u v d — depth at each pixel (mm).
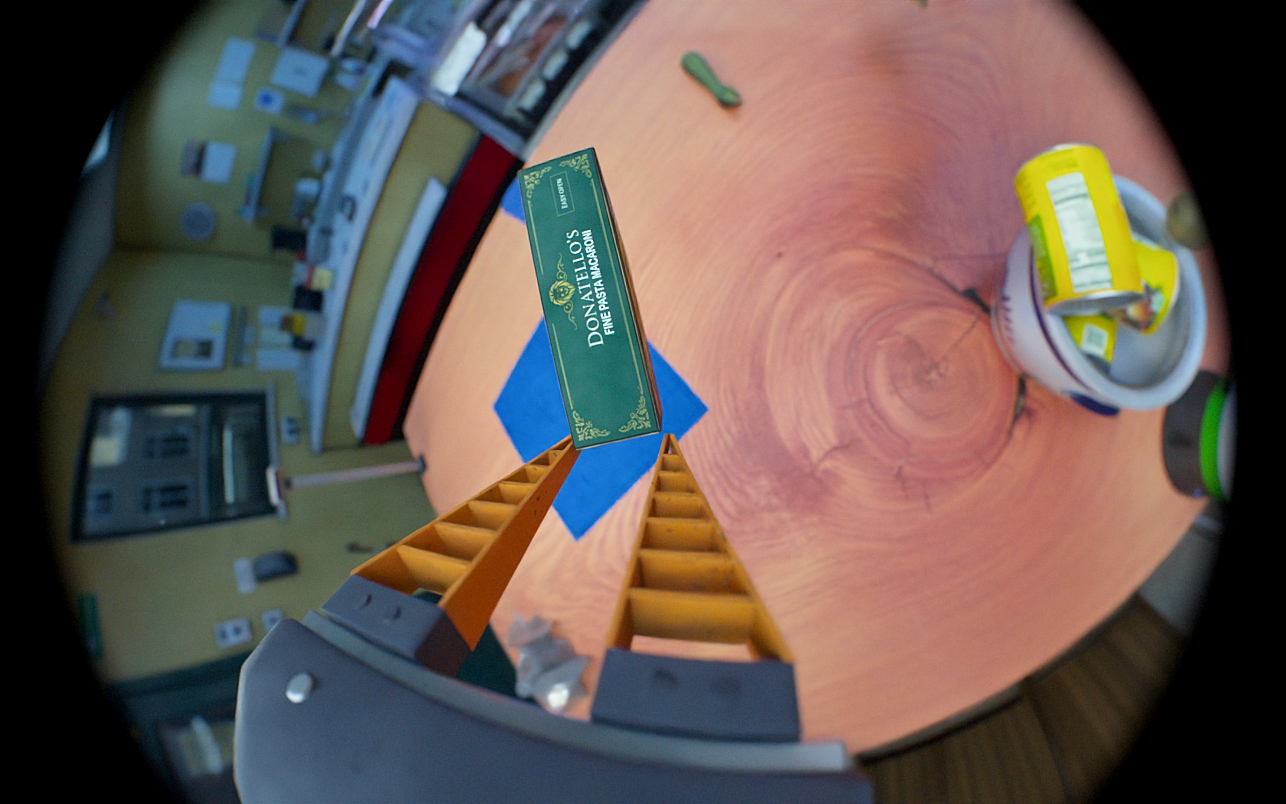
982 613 268
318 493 1503
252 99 1112
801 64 345
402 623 57
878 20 267
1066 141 169
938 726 726
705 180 446
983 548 276
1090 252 96
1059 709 379
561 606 650
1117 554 169
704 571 75
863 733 334
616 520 560
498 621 795
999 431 269
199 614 715
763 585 426
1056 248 118
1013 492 258
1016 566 250
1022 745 397
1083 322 162
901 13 244
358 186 1030
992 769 414
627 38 504
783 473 411
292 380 1756
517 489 109
